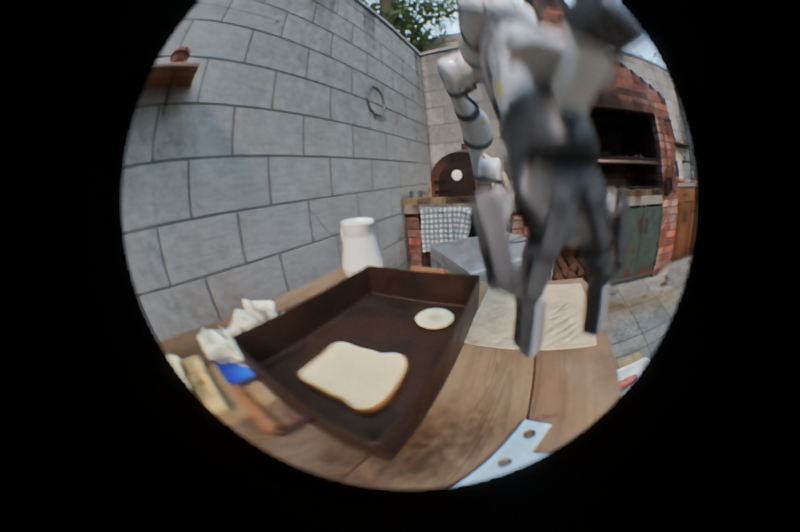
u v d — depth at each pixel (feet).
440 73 1.625
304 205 3.570
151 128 0.978
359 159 4.967
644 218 3.521
